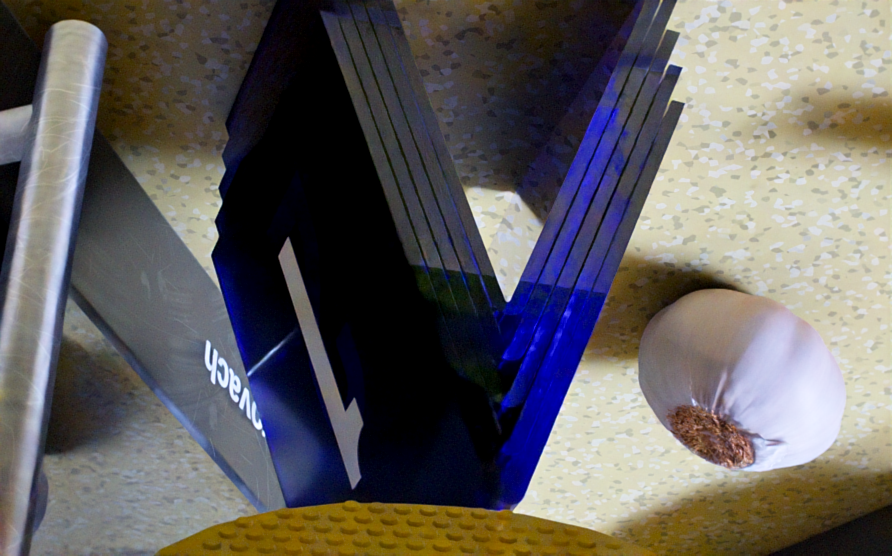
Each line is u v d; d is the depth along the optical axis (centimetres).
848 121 46.2
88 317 42.7
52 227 32.4
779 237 50.2
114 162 45.0
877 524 62.1
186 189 49.0
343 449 38.5
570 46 44.2
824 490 61.5
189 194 49.2
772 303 50.2
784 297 52.4
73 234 32.7
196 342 47.8
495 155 47.6
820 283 51.9
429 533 30.4
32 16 43.7
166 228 47.2
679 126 46.5
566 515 63.2
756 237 50.2
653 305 52.9
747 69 44.7
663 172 48.0
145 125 46.9
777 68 44.7
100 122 46.8
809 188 48.4
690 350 49.6
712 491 61.6
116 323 43.7
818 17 43.2
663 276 51.7
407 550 30.0
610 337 54.3
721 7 43.0
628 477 60.9
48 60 34.5
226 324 49.8
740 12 43.1
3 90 40.3
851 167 47.7
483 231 50.2
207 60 44.9
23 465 29.9
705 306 50.2
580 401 57.2
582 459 60.0
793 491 61.6
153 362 45.2
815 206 49.0
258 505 50.0
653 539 64.5
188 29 44.0
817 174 47.9
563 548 30.4
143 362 44.7
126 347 44.0
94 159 44.0
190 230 50.5
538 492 61.9
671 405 50.7
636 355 55.0
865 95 45.4
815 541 63.8
